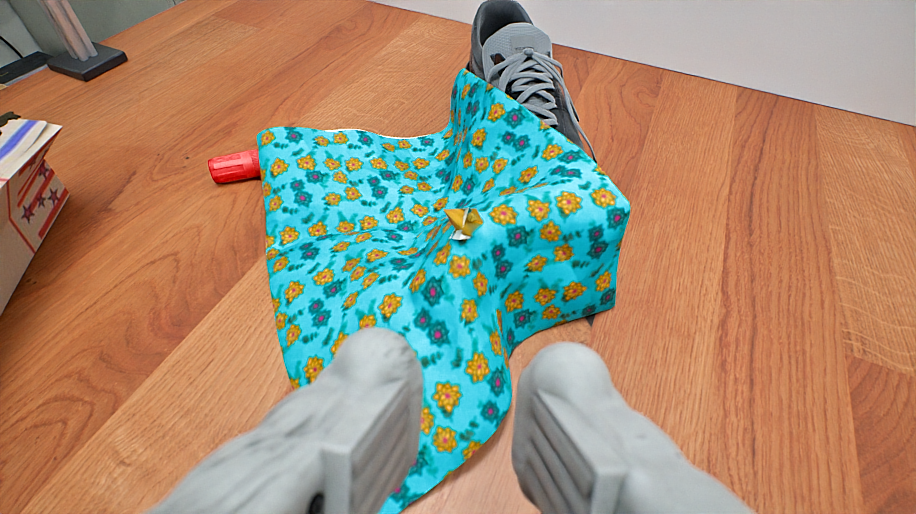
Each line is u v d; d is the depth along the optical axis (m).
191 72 0.560
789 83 0.560
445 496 0.270
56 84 0.534
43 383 0.306
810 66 0.539
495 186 0.368
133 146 0.466
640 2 0.564
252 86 0.545
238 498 0.060
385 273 0.313
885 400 0.318
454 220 0.278
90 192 0.422
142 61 0.573
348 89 0.548
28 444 0.281
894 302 0.373
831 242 0.414
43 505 0.260
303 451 0.069
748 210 0.437
